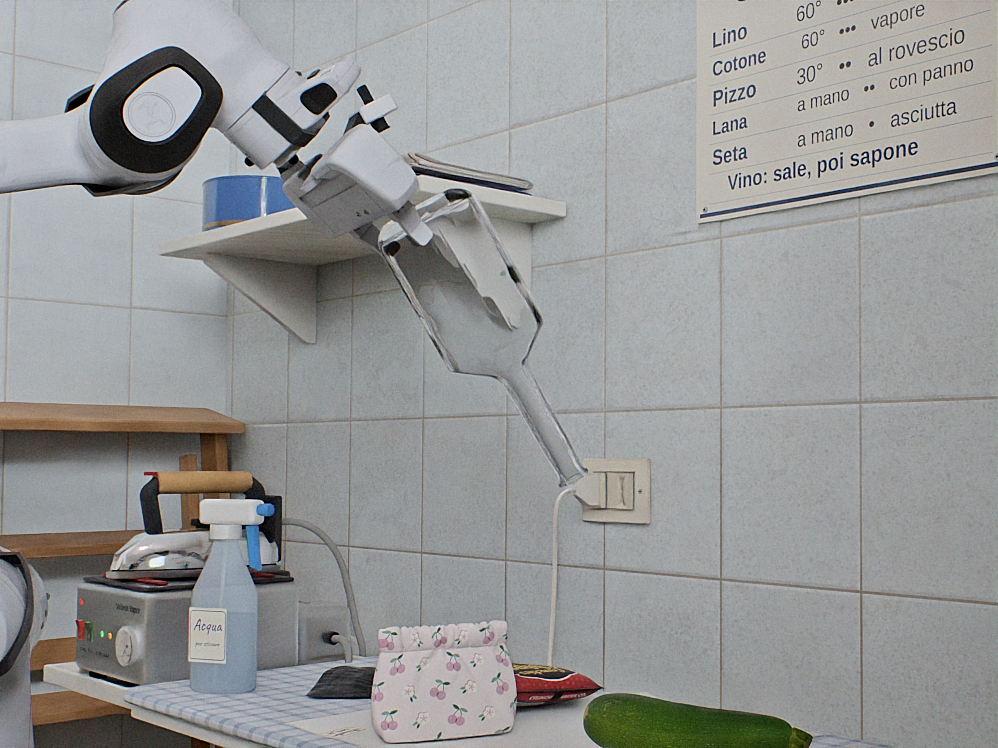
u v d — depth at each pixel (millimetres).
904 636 1320
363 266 2050
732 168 1500
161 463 2268
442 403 1890
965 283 1285
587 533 1661
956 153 1291
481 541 1814
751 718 1120
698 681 1517
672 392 1563
